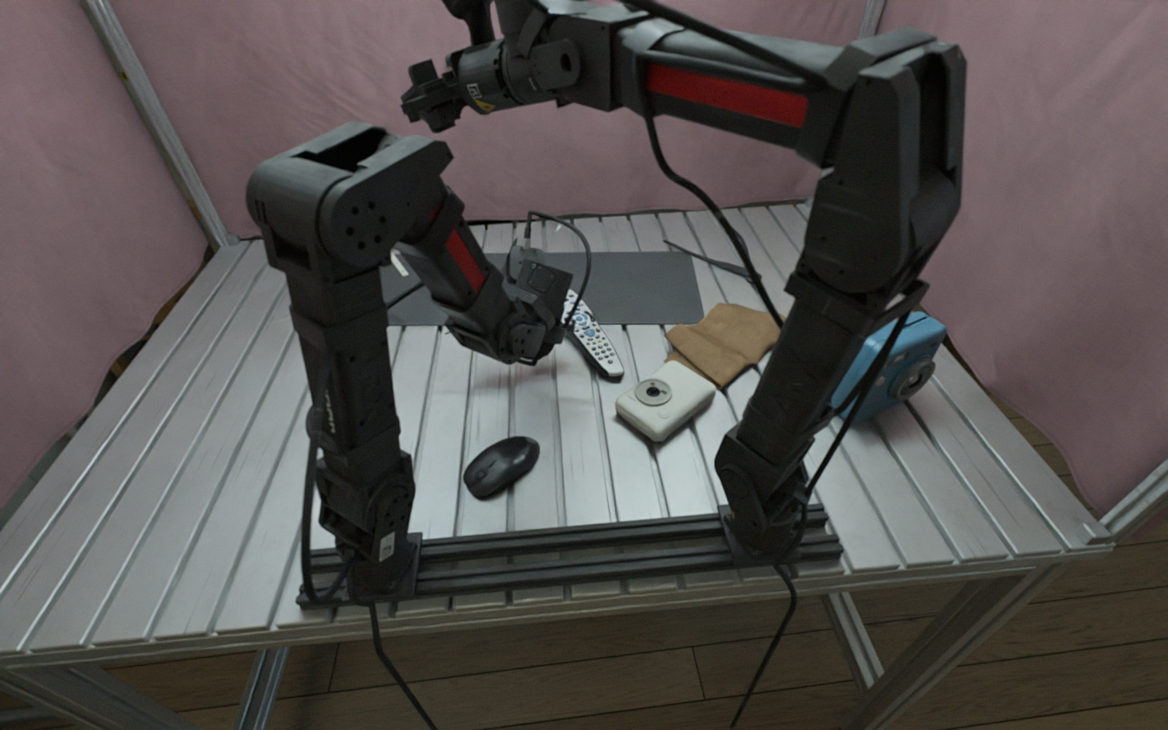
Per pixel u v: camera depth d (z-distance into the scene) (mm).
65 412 757
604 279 997
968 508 636
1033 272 694
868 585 638
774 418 455
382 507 490
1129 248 574
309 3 889
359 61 952
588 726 1211
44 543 635
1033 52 667
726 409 759
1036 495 646
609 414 758
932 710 1216
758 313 874
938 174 327
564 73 425
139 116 966
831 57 311
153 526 659
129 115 940
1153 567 1440
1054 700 1224
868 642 1113
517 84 484
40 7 774
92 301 829
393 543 513
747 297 949
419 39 947
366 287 403
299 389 811
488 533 606
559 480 694
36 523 655
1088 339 633
